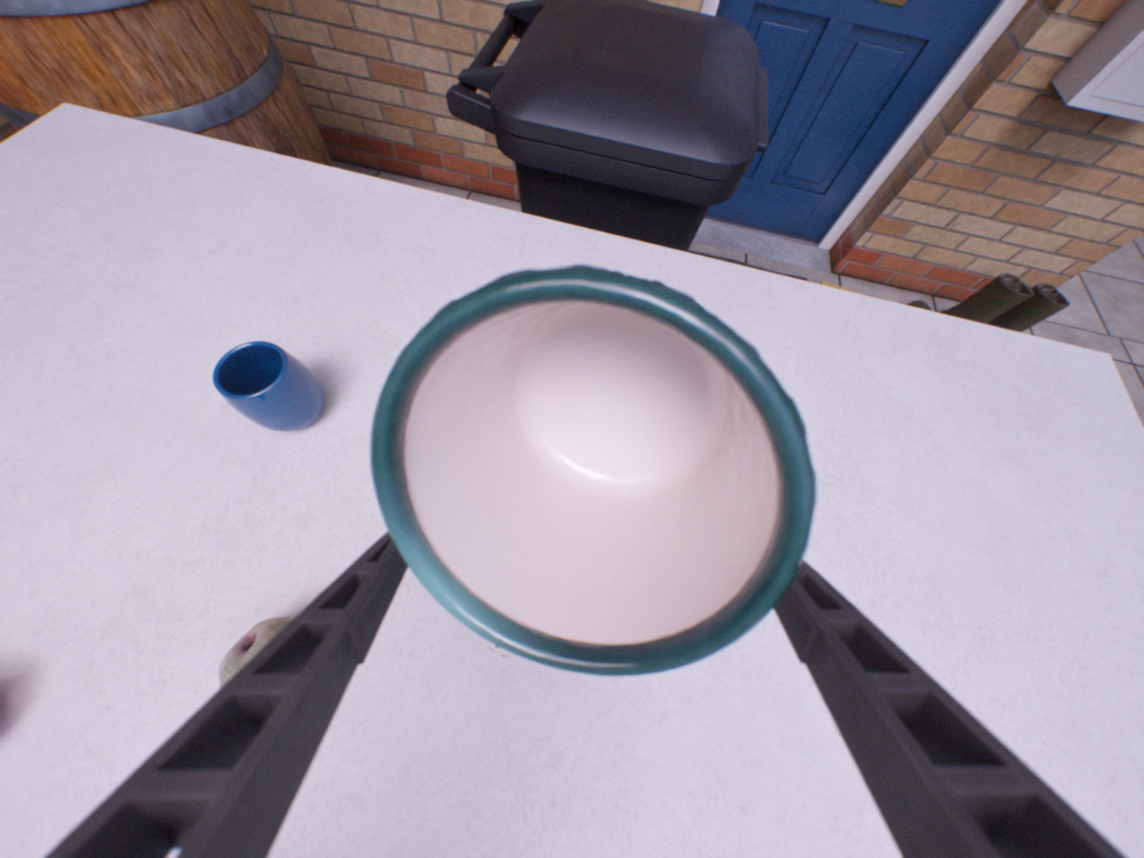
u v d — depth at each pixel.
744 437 0.102
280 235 0.621
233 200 0.645
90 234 0.589
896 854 0.366
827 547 0.485
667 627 0.088
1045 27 1.096
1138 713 0.436
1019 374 0.636
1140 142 1.261
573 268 0.062
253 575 0.416
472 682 0.393
